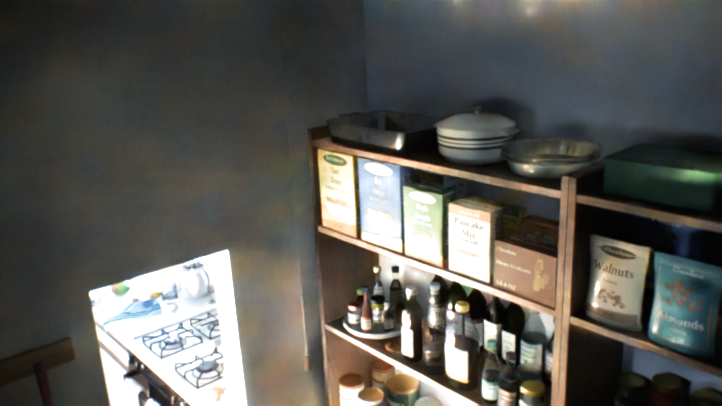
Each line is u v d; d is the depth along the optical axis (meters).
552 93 1.902
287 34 2.225
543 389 1.871
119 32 1.862
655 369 1.858
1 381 1.823
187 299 3.752
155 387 3.121
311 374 2.610
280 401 2.531
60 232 1.865
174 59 1.983
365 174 2.181
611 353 1.874
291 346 2.512
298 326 2.515
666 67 1.641
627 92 1.732
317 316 2.569
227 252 2.247
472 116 1.910
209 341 3.295
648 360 1.868
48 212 1.833
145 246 2.042
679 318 1.465
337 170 2.287
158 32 1.935
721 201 1.410
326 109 2.397
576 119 1.863
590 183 1.610
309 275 2.501
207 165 2.126
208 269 3.871
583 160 1.686
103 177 1.914
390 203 2.123
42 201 1.817
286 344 2.494
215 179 2.155
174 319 3.518
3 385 1.829
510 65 1.989
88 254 1.930
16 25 1.690
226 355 2.451
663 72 1.649
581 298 1.695
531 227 1.997
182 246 2.125
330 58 2.363
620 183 1.526
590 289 1.648
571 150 1.847
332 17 2.333
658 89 1.669
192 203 2.118
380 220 2.179
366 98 2.511
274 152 2.286
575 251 1.628
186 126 2.052
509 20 1.955
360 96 2.490
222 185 2.177
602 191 1.587
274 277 2.394
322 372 2.647
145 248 2.043
